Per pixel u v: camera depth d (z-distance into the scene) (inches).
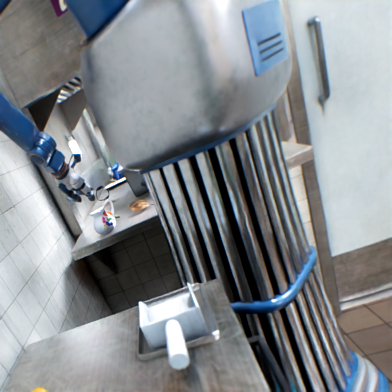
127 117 26.75
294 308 31.47
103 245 47.85
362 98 45.96
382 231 54.32
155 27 21.56
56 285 45.61
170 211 31.79
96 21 23.41
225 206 28.73
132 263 60.39
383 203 52.22
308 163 48.43
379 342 51.29
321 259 55.24
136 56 23.34
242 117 23.62
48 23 43.63
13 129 33.95
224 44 20.98
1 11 25.21
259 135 27.18
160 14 21.02
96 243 47.83
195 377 18.68
